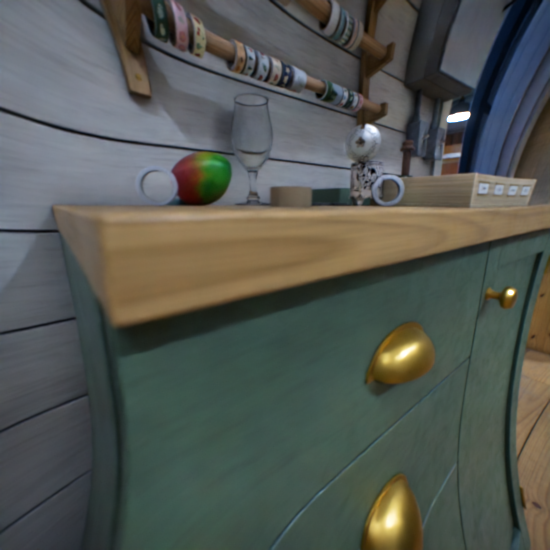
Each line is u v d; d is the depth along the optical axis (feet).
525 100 5.355
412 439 1.119
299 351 0.595
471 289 1.241
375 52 2.261
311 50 2.138
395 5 2.620
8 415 1.463
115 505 0.474
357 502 0.899
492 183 1.409
